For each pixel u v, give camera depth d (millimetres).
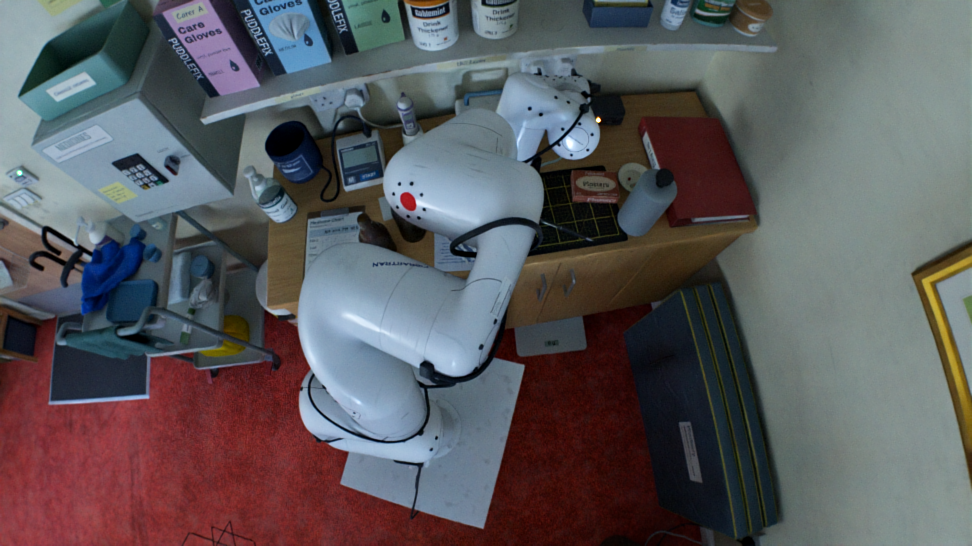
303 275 978
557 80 678
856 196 656
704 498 1117
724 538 1290
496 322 332
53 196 1029
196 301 1381
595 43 707
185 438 1658
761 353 1060
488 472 806
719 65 1015
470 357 319
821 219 768
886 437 612
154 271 1106
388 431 438
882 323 625
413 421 458
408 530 1524
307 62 701
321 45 674
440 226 355
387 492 797
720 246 1126
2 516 1463
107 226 1073
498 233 318
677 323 1226
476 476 804
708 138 1029
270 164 1205
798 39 702
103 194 763
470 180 328
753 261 1053
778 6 726
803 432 884
